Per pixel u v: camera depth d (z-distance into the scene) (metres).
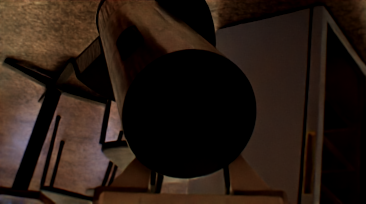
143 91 0.220
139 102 0.221
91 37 2.509
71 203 3.160
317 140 1.648
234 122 0.227
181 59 0.221
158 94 0.221
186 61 0.221
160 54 0.224
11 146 3.952
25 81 3.029
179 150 0.225
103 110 3.105
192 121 0.224
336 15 2.016
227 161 0.229
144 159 0.224
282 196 0.213
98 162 3.810
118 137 3.253
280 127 1.756
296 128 1.717
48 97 2.829
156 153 0.224
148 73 0.220
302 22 1.970
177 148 0.225
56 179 4.348
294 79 1.838
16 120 3.522
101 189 0.219
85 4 2.310
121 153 2.332
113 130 3.301
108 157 2.397
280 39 1.985
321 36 1.879
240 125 0.227
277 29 2.023
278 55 1.945
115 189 0.219
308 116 1.717
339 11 1.995
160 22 0.288
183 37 0.247
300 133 1.697
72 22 2.443
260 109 1.848
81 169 4.011
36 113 3.355
